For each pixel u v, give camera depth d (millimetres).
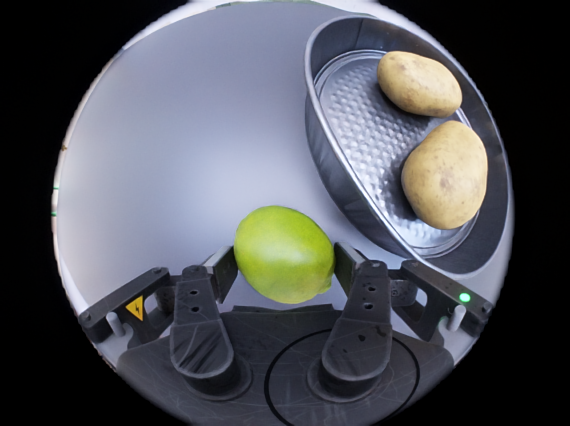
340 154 77
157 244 153
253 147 148
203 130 151
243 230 101
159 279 63
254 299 145
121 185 158
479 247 93
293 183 145
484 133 97
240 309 51
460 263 93
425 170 92
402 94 106
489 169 105
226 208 148
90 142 171
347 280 88
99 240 161
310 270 90
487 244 84
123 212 157
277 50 149
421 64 80
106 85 178
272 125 147
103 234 161
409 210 135
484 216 109
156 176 154
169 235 152
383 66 106
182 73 156
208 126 151
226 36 154
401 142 137
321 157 118
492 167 98
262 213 103
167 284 68
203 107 152
